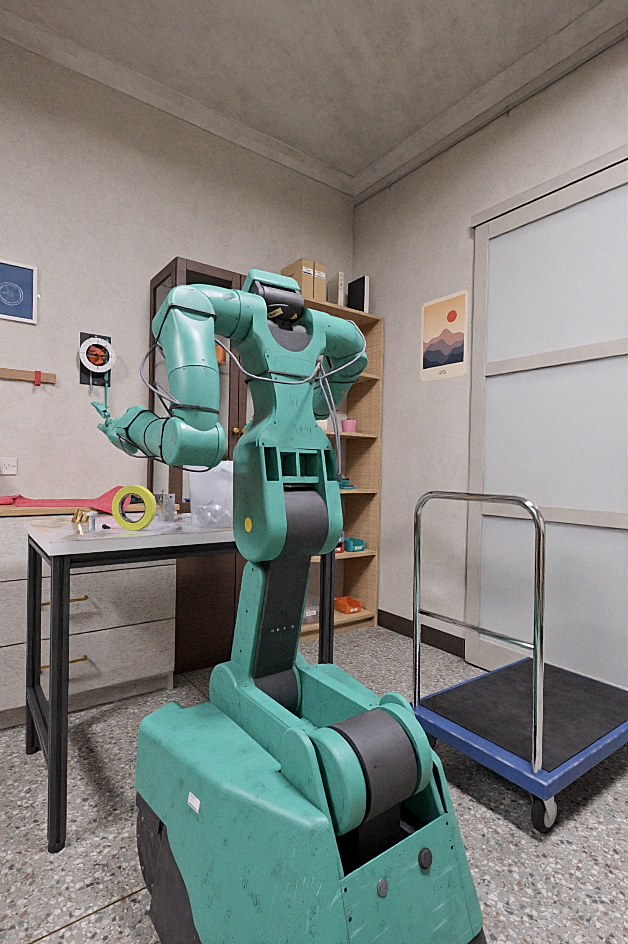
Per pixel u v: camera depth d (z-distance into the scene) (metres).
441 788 0.903
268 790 0.824
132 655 1.897
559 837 1.241
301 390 1.083
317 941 0.713
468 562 2.337
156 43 2.080
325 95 2.351
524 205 2.162
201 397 0.872
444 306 2.515
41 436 2.101
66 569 1.157
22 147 2.036
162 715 1.062
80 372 2.179
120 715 1.797
